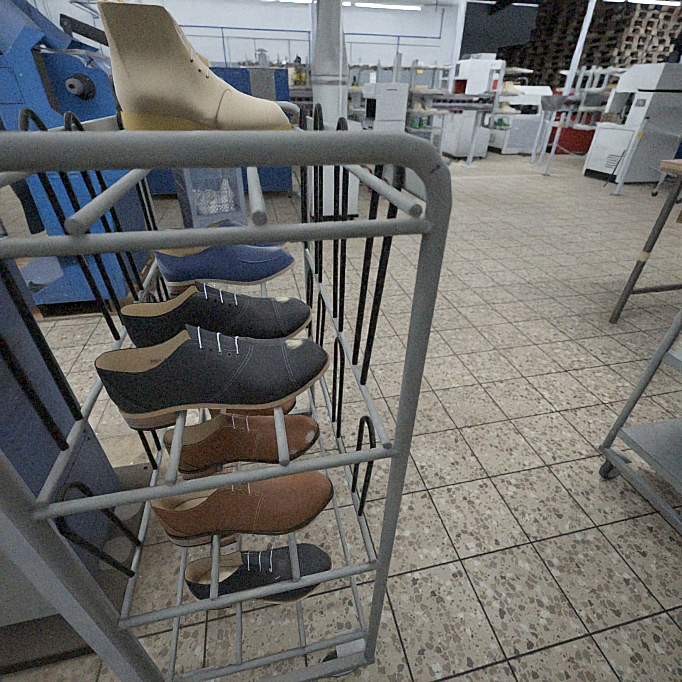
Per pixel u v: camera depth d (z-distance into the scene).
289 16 8.586
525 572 1.131
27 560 0.487
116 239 0.258
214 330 0.591
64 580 0.439
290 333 0.616
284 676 0.808
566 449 1.527
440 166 0.276
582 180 6.374
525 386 1.852
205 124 0.630
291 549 0.614
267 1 8.365
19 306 0.388
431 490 1.360
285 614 1.031
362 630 0.755
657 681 0.925
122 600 1.011
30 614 0.582
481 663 0.949
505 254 3.375
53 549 0.411
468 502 1.322
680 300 2.662
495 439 1.565
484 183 6.036
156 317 0.560
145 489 0.405
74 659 0.944
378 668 0.938
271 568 0.779
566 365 2.001
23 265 2.647
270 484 0.636
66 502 0.392
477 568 1.139
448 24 9.334
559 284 2.857
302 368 0.499
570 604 1.062
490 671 0.936
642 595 1.084
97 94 1.884
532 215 4.479
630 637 0.999
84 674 0.920
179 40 0.582
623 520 1.275
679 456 1.180
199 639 0.982
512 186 5.872
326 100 3.580
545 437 1.578
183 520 0.602
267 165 0.256
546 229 4.021
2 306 0.682
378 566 0.607
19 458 0.799
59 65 1.796
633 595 1.084
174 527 0.606
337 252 0.638
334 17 3.265
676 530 1.248
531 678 0.926
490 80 6.835
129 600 0.550
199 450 0.713
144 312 0.602
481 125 7.227
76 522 0.987
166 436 0.725
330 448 1.513
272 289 2.712
